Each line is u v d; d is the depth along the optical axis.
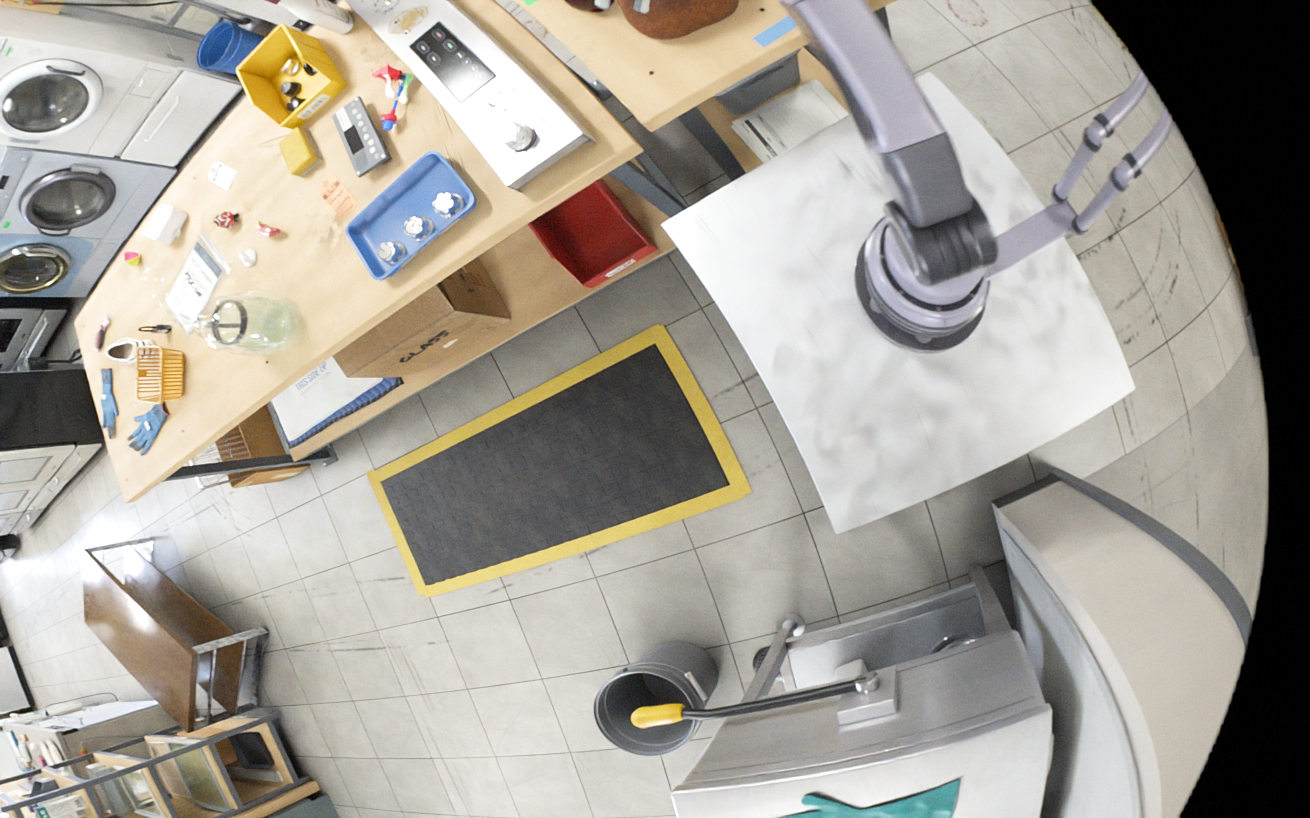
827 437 0.726
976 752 0.443
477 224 0.967
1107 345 0.354
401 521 2.334
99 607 3.452
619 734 1.521
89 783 2.345
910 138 0.270
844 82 0.275
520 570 2.000
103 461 4.145
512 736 2.092
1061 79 0.394
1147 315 0.474
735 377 1.440
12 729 4.219
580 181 0.835
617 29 0.671
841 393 0.702
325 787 2.934
